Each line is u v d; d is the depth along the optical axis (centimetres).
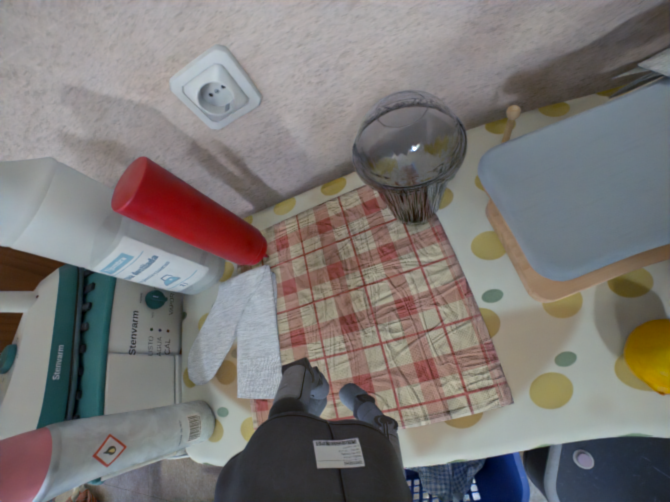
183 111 27.0
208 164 35.5
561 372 19.2
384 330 27.0
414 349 25.2
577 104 25.5
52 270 43.5
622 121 13.1
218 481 9.1
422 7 20.4
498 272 24.2
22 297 27.1
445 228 27.9
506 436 19.5
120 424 21.1
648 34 24.6
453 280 25.8
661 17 23.5
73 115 23.3
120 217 24.6
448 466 74.7
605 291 19.4
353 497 7.1
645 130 12.4
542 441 18.2
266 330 32.3
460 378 22.6
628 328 17.8
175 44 20.2
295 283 33.4
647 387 16.3
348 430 9.5
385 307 27.8
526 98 31.5
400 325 26.5
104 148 28.5
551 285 20.7
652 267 18.3
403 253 28.9
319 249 33.6
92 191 22.3
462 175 29.0
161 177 18.9
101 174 32.1
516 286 23.1
